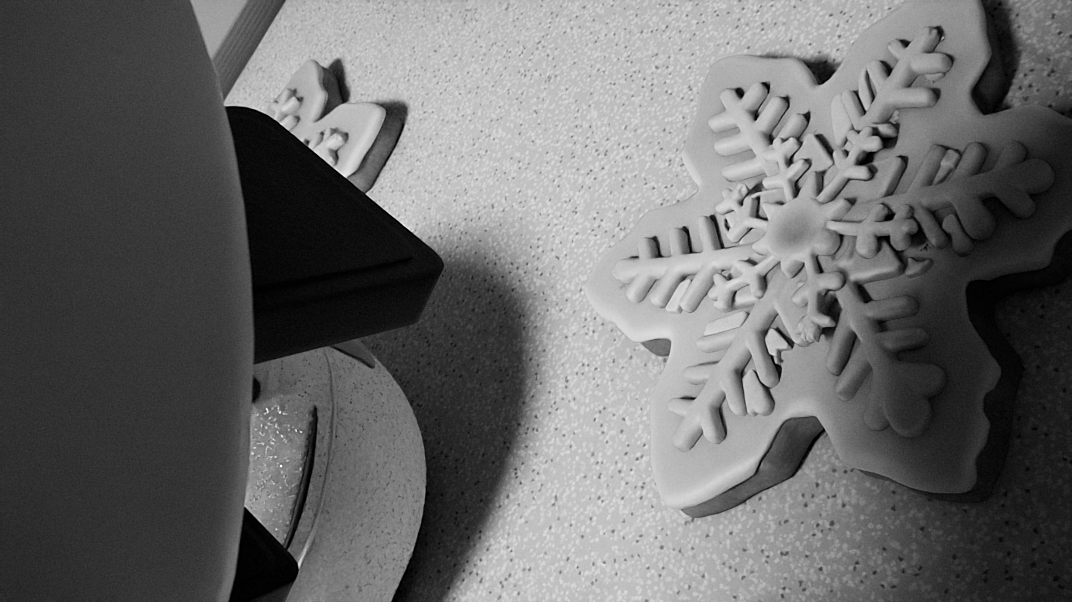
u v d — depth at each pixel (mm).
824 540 166
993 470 150
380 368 206
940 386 152
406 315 75
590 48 245
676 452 178
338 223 74
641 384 200
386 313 73
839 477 168
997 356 151
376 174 278
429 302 247
